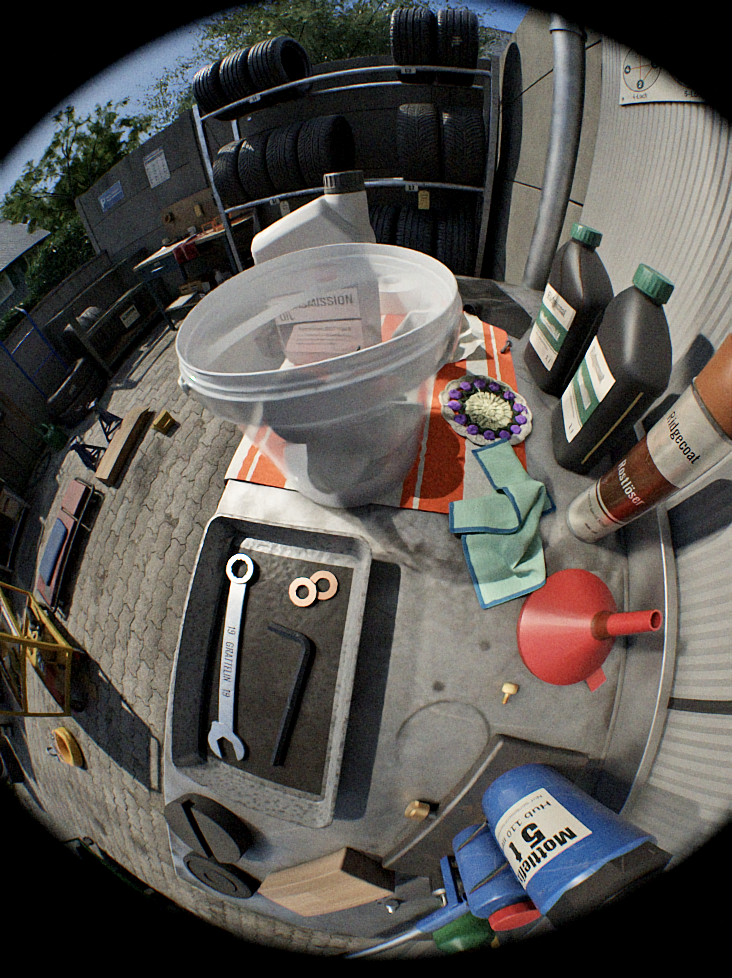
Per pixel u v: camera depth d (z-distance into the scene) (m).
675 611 0.153
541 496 0.267
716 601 0.116
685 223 0.104
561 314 0.270
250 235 1.831
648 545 0.208
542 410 0.345
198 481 1.299
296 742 0.172
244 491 0.304
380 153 1.153
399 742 0.175
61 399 1.392
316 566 0.259
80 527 1.171
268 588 0.248
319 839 0.106
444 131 0.655
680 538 0.189
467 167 0.827
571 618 0.185
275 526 0.248
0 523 0.998
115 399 1.762
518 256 0.900
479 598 0.238
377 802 0.138
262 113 0.741
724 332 0.115
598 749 0.137
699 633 0.122
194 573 0.224
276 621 0.233
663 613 0.158
